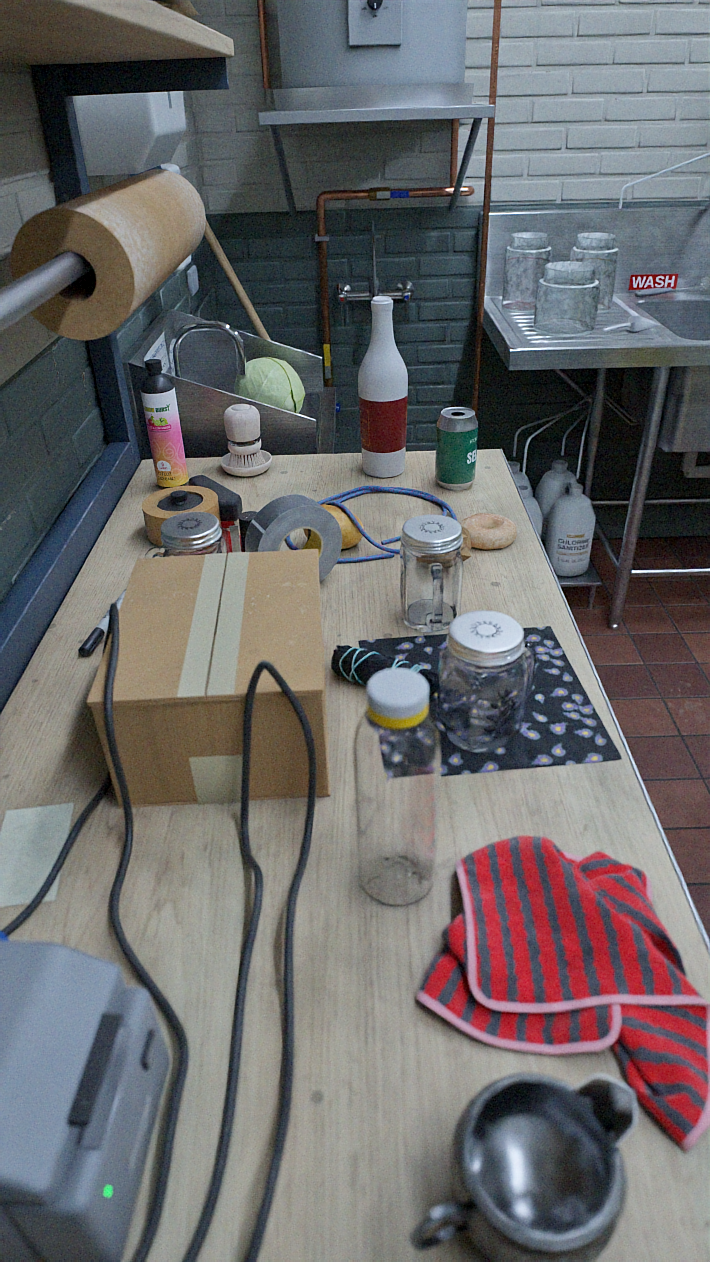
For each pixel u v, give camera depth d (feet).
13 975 1.460
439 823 2.330
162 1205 1.497
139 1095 1.525
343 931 2.039
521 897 2.033
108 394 4.380
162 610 2.547
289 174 7.607
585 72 7.144
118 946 2.019
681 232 7.746
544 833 2.286
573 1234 1.286
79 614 3.329
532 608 3.268
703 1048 1.730
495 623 2.443
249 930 1.979
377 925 2.050
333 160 7.552
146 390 4.017
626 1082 1.705
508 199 7.734
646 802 2.375
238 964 1.969
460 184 7.112
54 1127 1.293
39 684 2.937
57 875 2.205
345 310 8.328
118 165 4.154
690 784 6.416
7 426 3.285
